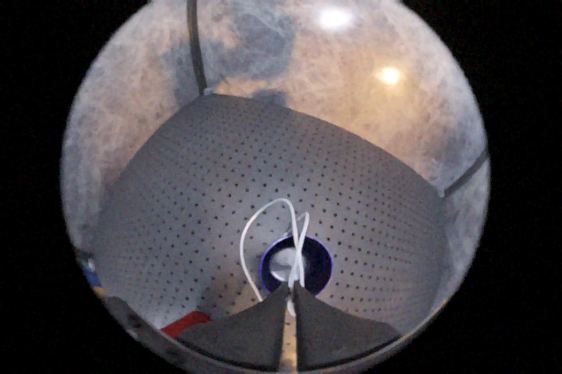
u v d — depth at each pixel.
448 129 0.140
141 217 0.203
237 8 0.156
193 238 0.204
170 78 0.298
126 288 0.090
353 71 0.236
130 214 0.199
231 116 0.384
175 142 0.322
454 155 0.158
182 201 0.238
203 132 0.344
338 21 0.138
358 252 0.205
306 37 0.210
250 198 0.255
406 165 0.339
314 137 0.353
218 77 0.407
